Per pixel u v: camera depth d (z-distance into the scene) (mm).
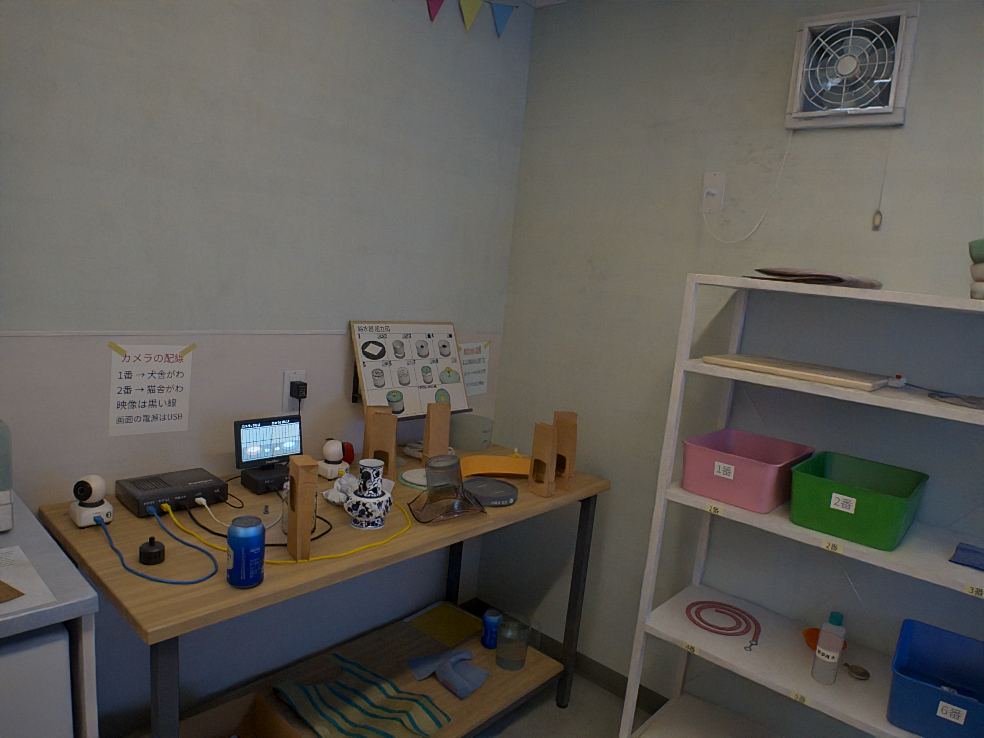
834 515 1443
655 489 2121
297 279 1815
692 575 2048
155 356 1557
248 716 1635
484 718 1831
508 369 2510
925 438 1608
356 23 1807
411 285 2135
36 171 1304
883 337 1662
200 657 1782
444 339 2231
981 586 1239
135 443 1556
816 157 1746
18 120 1263
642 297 2119
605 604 2269
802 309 1793
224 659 1841
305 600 2028
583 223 2253
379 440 1767
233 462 1763
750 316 1890
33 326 1350
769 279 1496
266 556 1302
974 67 1493
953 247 1548
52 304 1371
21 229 1303
